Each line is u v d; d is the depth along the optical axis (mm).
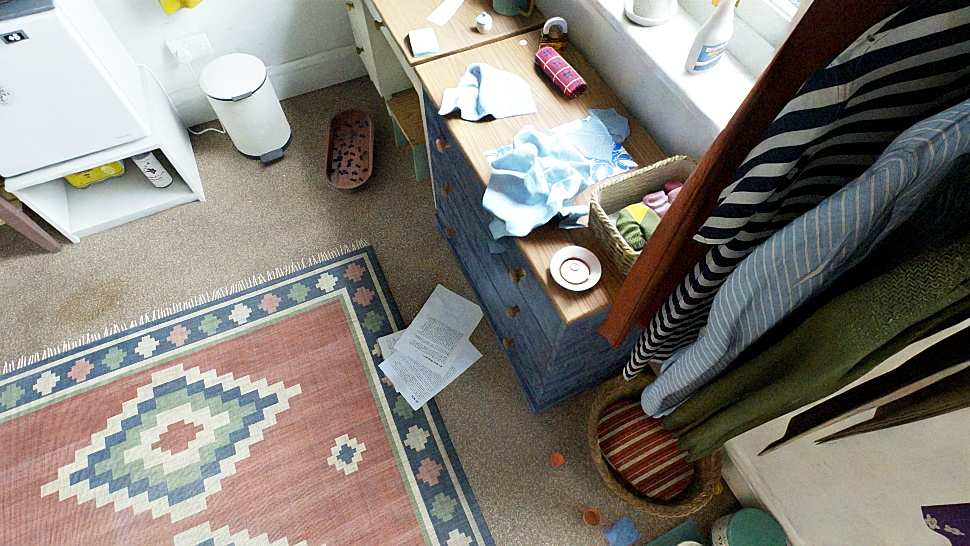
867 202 323
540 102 1369
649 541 1536
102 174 2076
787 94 430
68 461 1622
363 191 2172
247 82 1967
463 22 1547
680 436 732
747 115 405
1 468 1609
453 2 1565
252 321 1866
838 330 364
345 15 2264
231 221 2088
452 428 1692
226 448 1647
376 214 2114
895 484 1042
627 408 1673
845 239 350
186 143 2208
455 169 1489
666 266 588
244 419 1693
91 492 1578
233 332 1844
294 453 1642
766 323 456
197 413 1700
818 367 400
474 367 1796
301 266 1988
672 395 686
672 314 602
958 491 919
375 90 2475
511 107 1351
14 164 1687
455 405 1730
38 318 1867
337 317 1878
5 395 1722
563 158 1251
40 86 1538
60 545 1507
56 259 1990
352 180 2148
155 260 1993
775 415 572
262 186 2179
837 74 326
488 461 1643
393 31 1522
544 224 1174
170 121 2086
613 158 1272
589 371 1572
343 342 1831
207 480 1599
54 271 1964
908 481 1010
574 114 1348
